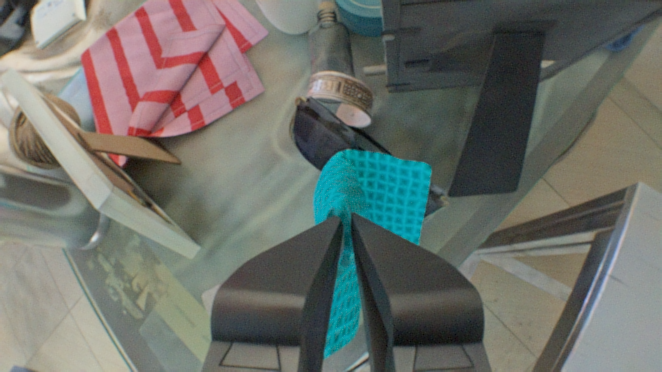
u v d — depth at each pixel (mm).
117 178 268
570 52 205
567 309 263
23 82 238
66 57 799
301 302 71
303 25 342
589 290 243
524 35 168
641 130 974
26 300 1276
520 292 959
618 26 154
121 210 210
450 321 67
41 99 254
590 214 310
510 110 212
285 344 69
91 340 1175
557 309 925
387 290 74
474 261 875
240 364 65
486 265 994
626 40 291
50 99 342
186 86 368
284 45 369
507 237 603
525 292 956
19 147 326
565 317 259
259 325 69
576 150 1008
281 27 349
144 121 351
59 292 1247
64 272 1260
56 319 1226
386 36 168
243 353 67
